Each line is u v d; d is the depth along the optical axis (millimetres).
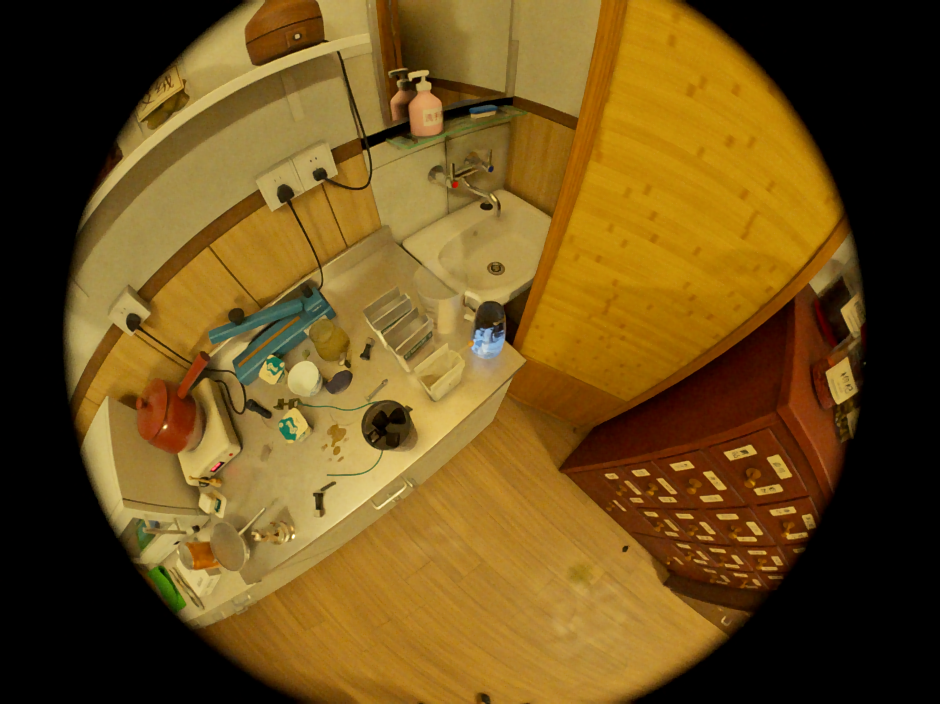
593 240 487
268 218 519
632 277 504
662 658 620
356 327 696
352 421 583
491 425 1406
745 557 399
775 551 277
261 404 591
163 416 356
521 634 870
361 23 314
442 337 684
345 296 744
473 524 1170
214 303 532
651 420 750
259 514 425
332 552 985
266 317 566
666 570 960
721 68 136
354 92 439
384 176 669
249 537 431
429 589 1005
